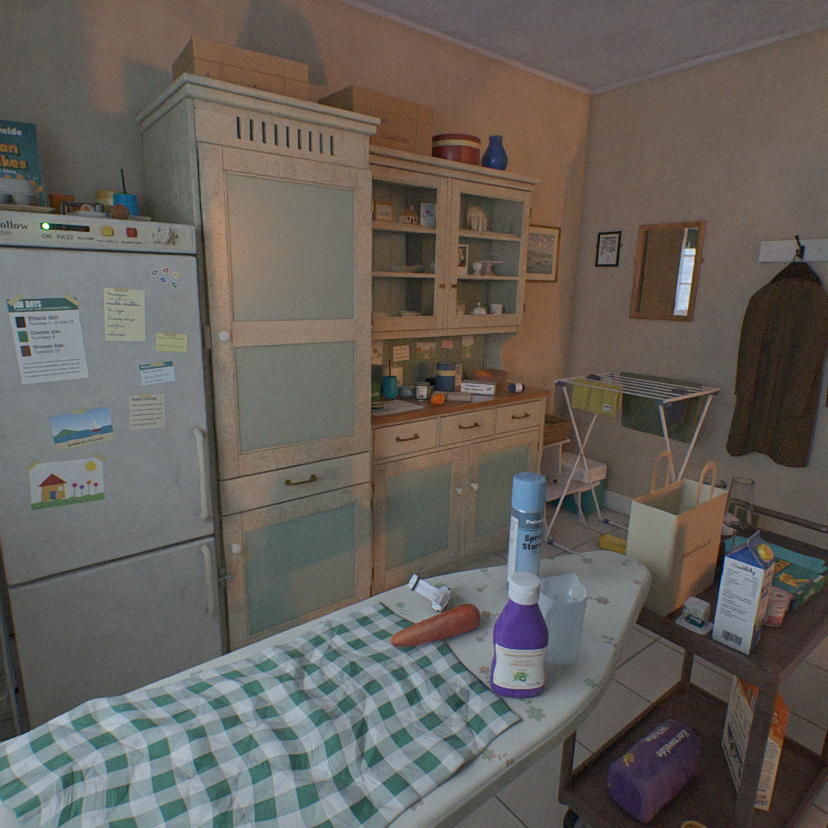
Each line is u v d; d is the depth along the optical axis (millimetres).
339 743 643
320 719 673
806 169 2598
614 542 3122
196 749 631
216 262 1670
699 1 2319
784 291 2665
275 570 2015
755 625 1077
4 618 1869
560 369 3760
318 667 769
